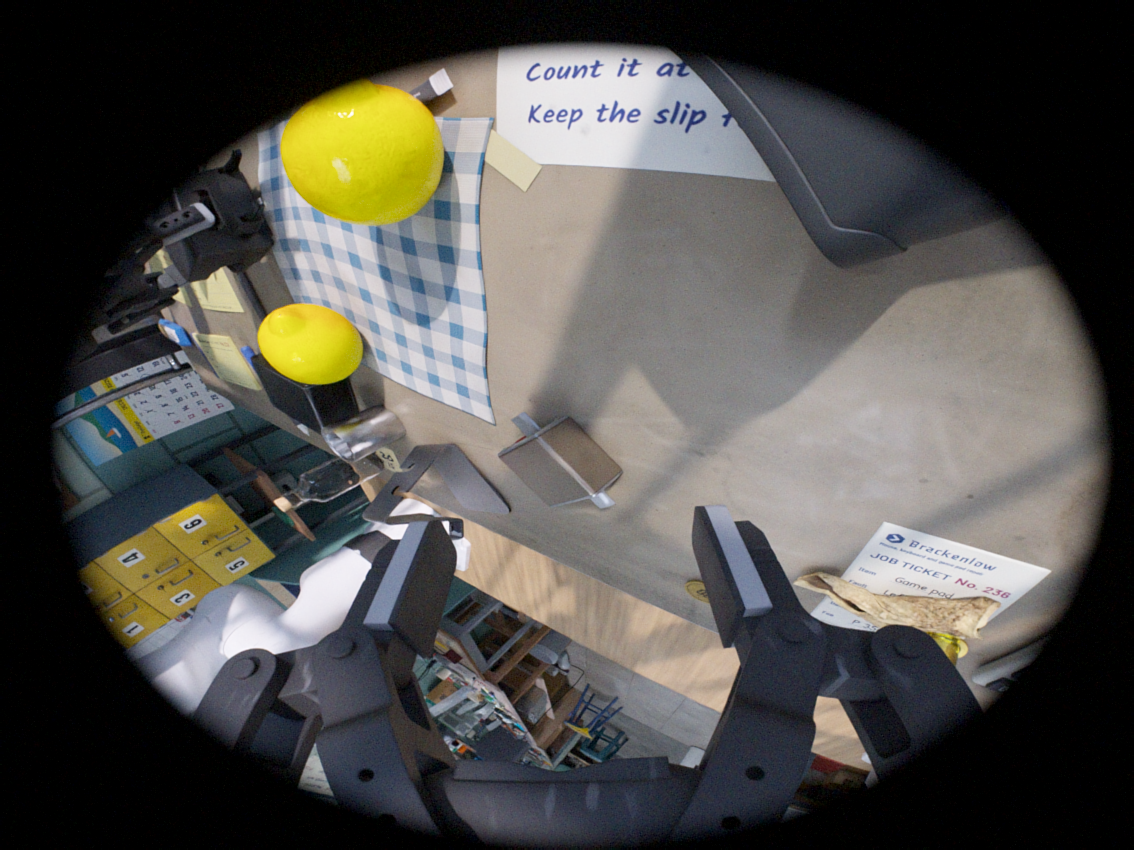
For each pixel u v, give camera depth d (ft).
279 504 1.223
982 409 0.427
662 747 14.125
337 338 0.867
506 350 0.763
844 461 0.559
